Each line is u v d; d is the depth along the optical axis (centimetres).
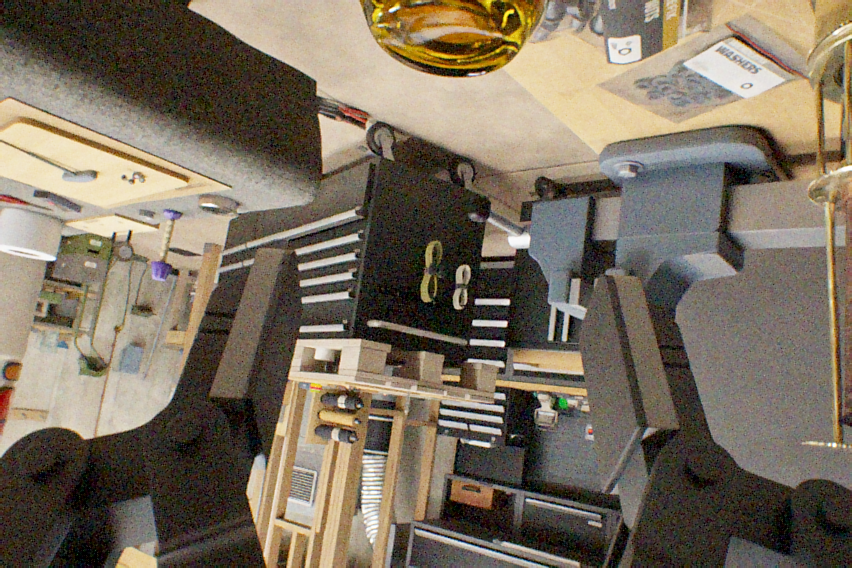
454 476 505.3
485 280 486.9
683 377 11.8
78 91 99.6
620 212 53.9
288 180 129.5
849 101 28.0
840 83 31.8
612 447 11.8
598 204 56.7
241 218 406.6
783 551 9.7
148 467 9.4
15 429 653.3
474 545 445.7
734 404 61.6
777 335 60.7
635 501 10.9
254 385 10.6
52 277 679.8
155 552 549.5
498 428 456.9
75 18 97.7
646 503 9.5
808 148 49.0
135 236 609.4
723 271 53.4
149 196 146.4
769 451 59.0
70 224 186.3
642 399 10.9
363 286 268.6
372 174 279.0
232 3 213.0
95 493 9.6
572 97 46.4
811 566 9.2
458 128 281.4
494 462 488.0
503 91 244.8
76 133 112.3
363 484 526.9
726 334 63.4
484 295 484.5
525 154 298.8
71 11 97.3
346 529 435.0
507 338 311.1
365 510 517.9
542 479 482.3
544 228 58.2
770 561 9.9
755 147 46.9
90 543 10.1
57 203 159.2
